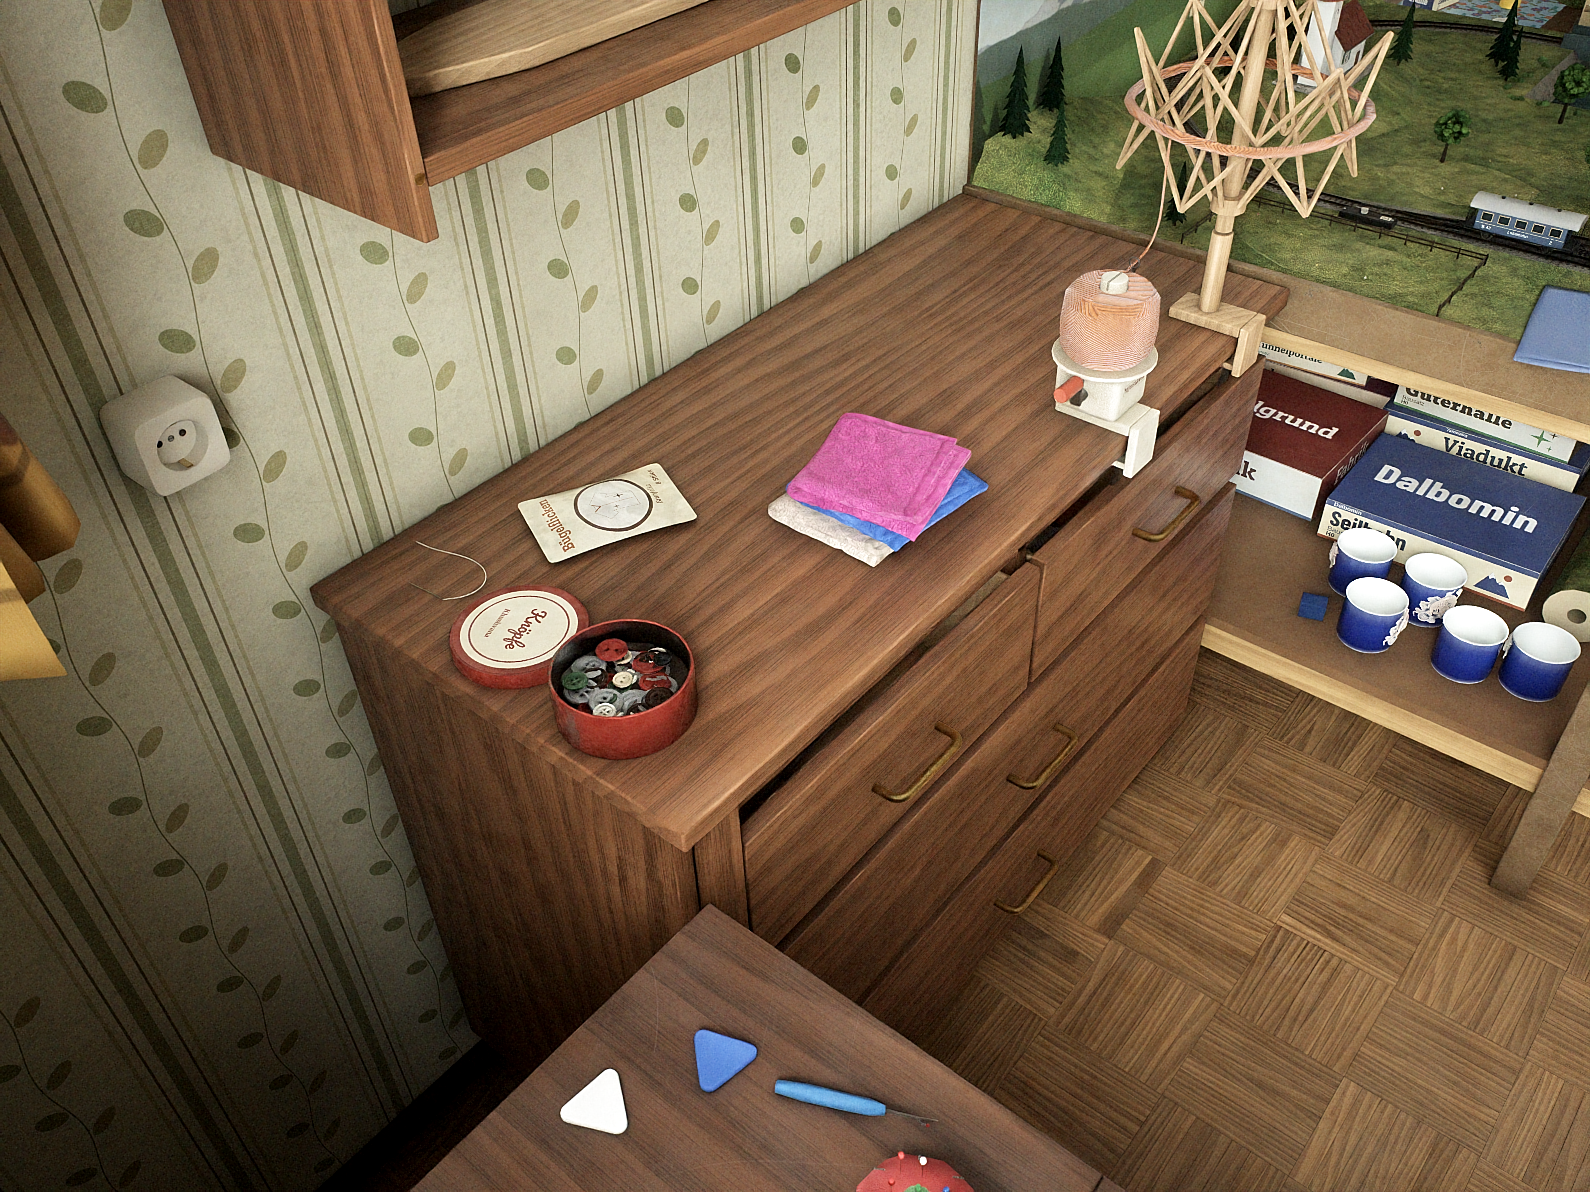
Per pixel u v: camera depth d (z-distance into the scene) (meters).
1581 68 1.790
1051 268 1.574
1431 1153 1.583
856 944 1.306
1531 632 1.802
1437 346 1.457
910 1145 0.813
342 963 1.413
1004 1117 0.825
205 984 1.273
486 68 0.900
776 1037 0.870
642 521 1.208
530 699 1.056
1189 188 1.294
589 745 0.999
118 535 1.017
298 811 1.275
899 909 1.359
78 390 0.949
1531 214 1.532
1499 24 2.140
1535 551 1.910
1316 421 2.157
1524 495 2.009
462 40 0.925
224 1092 1.353
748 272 1.475
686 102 1.297
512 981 1.420
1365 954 1.789
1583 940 1.796
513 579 1.170
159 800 1.145
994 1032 1.717
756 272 1.486
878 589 1.144
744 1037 0.871
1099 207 1.681
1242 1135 1.605
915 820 1.296
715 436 1.329
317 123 0.839
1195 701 2.151
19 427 0.927
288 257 1.033
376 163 0.820
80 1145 1.234
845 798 1.149
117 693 1.071
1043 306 1.506
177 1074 1.292
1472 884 1.869
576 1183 0.802
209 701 1.144
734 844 1.025
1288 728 2.101
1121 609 1.527
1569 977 1.754
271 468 1.098
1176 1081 1.659
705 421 1.350
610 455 1.310
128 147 0.909
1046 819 1.628
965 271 1.575
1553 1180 1.556
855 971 1.333
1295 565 2.013
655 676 1.035
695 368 1.429
